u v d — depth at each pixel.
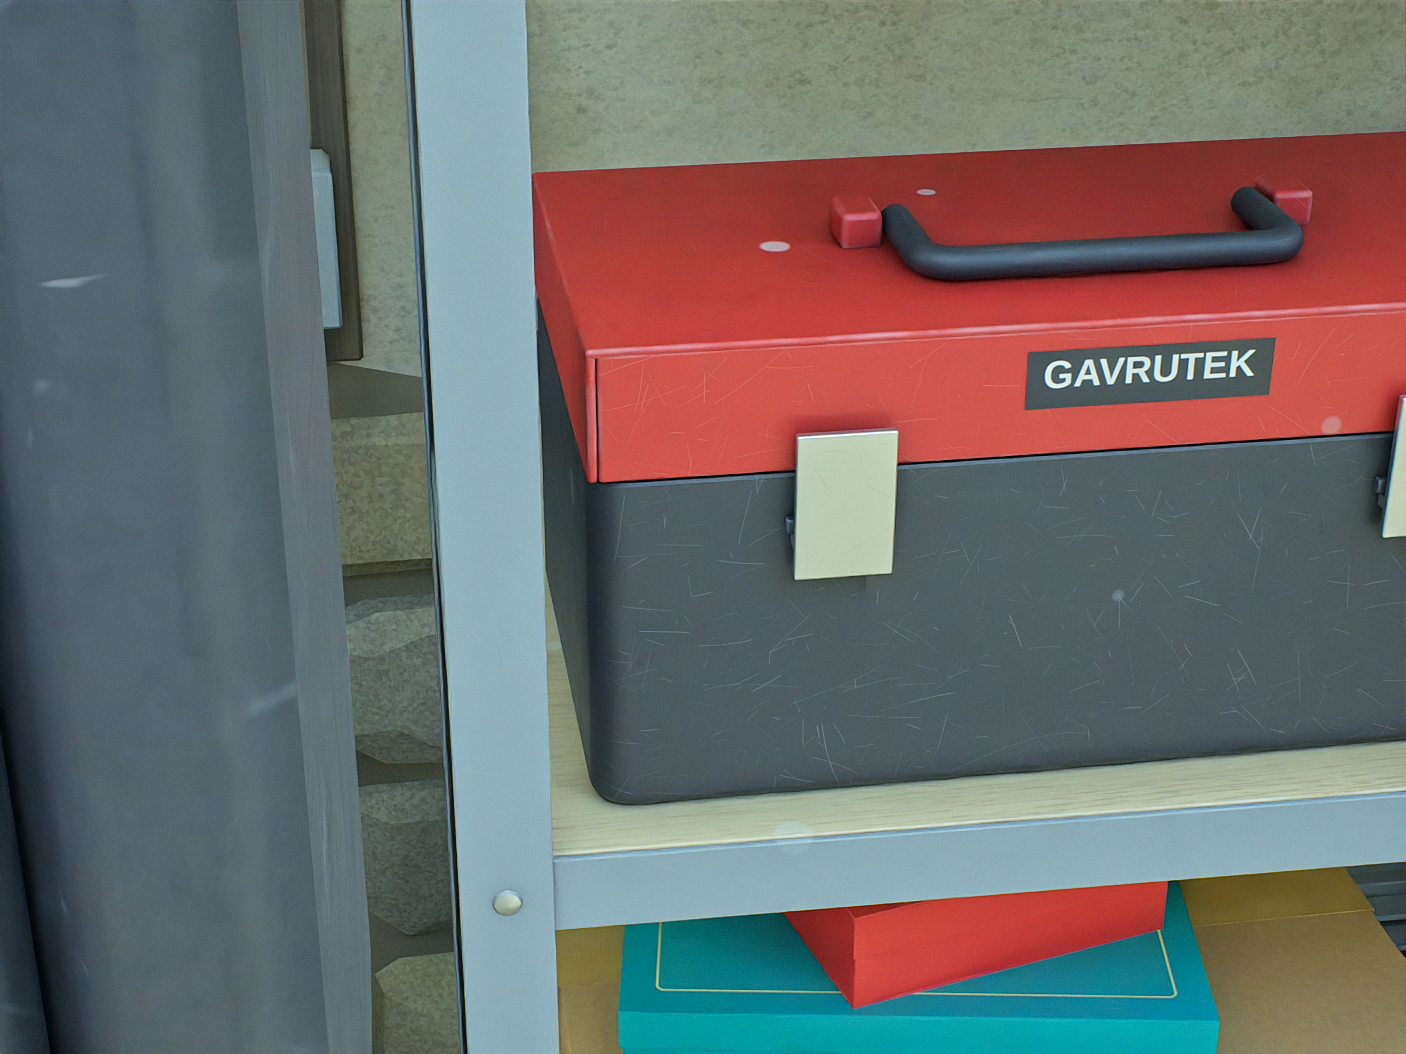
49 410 0.065
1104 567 0.830
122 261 0.063
